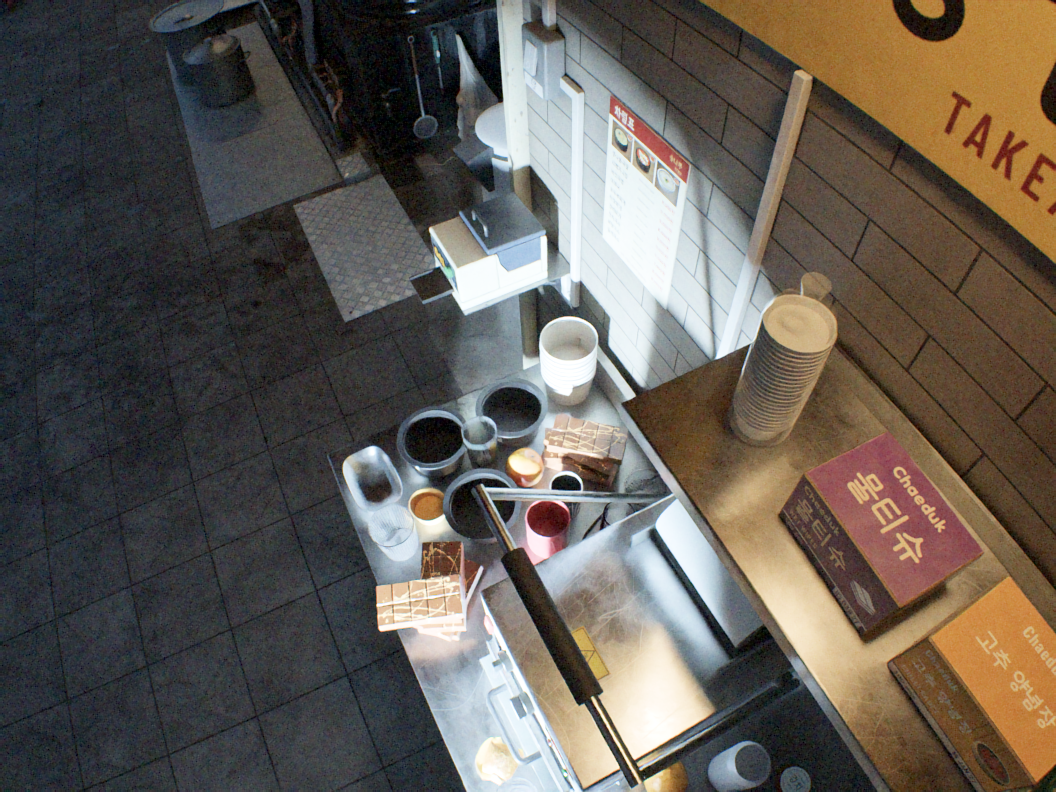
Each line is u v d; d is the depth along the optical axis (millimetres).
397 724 1887
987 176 509
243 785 1787
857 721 574
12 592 2127
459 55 3048
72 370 2696
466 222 1377
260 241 3095
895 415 726
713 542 697
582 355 1430
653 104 932
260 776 1803
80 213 3322
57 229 3260
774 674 855
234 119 3725
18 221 3332
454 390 2560
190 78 3975
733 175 839
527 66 1131
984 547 661
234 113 3764
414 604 1138
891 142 594
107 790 1766
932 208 583
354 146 3420
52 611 2090
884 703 581
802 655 612
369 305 2821
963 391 633
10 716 1881
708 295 1015
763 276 870
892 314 686
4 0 5135
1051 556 594
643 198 1066
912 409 712
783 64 676
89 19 4868
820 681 597
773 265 841
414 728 1880
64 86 4201
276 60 4112
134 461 2426
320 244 3054
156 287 2956
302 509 2295
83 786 1769
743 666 864
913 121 554
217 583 2147
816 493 614
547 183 1407
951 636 526
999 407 597
